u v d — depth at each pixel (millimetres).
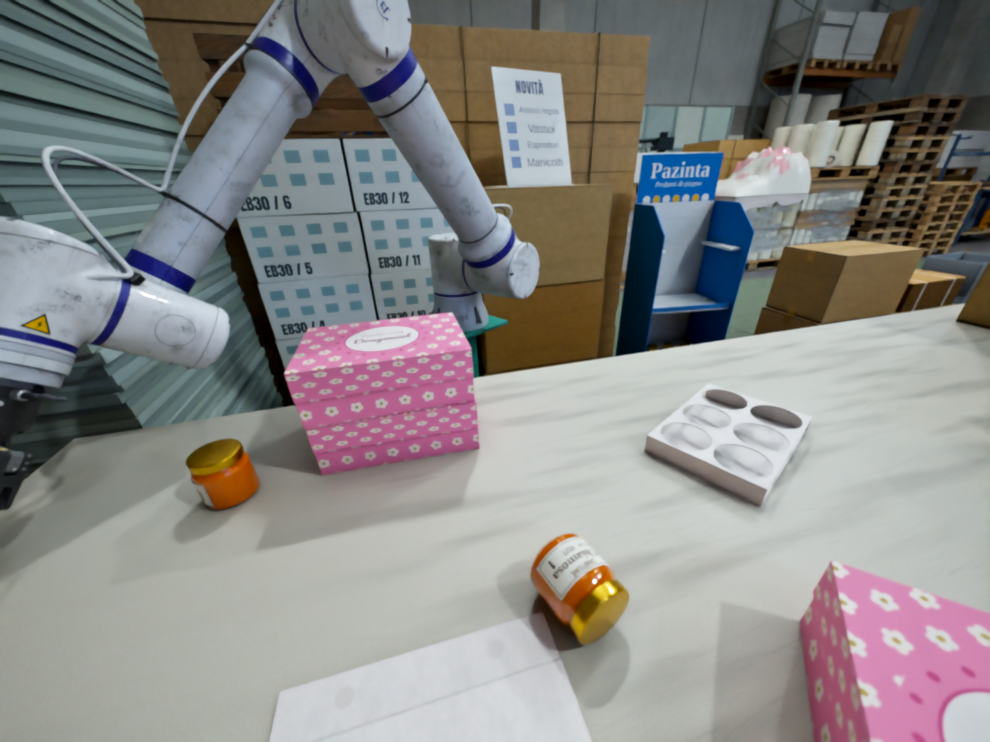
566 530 421
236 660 315
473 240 946
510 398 679
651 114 6589
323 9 570
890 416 596
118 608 357
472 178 841
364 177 1346
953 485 464
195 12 1347
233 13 1373
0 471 366
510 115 1486
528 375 756
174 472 527
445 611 346
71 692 298
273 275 1409
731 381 711
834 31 7586
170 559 403
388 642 324
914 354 790
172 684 301
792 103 8063
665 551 394
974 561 374
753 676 294
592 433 579
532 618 336
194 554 408
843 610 259
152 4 1311
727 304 1956
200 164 593
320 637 329
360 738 266
